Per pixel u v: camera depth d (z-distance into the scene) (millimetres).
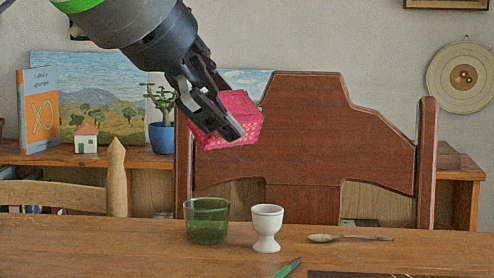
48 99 2180
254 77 2232
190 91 684
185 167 1317
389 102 2240
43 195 1338
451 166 2031
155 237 1165
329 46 2218
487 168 2261
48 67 2166
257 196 2309
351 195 2286
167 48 677
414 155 1307
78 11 624
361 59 2219
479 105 2208
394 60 2213
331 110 1301
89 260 1063
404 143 1303
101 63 2255
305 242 1155
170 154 2149
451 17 2174
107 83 2254
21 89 2066
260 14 2213
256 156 1315
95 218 1255
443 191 2263
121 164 1299
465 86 2206
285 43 2226
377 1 2180
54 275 1005
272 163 1316
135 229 1202
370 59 2217
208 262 1063
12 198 1343
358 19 2195
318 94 1299
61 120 2265
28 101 2091
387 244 1153
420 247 1142
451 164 2030
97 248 1112
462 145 2252
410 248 1137
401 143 1303
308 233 1198
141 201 2340
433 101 1295
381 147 1305
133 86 2249
